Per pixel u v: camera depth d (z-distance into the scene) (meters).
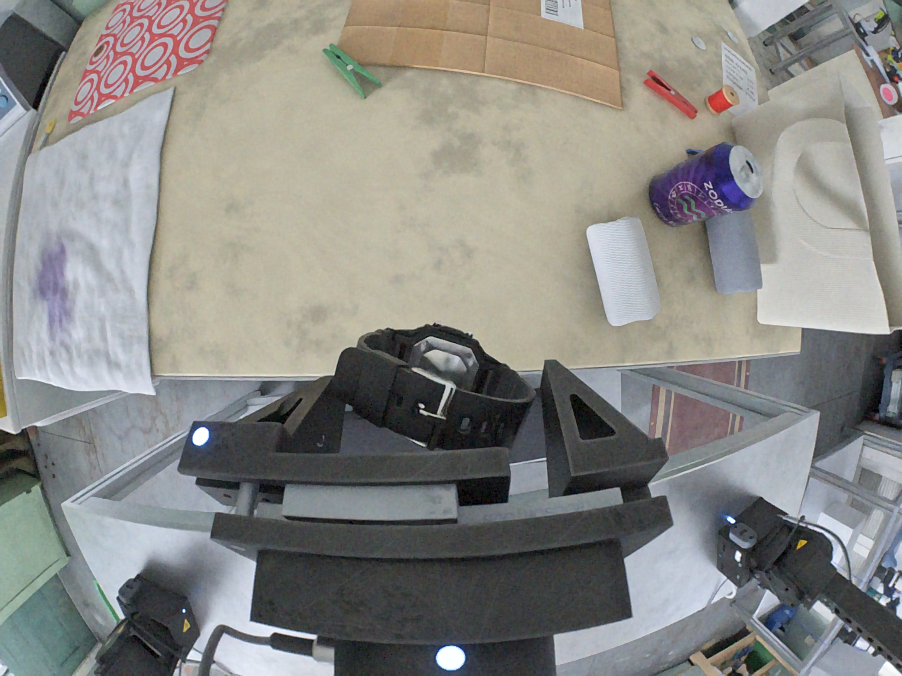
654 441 0.102
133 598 0.282
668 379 0.828
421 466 0.079
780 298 0.311
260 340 0.316
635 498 0.108
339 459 0.082
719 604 1.518
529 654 0.059
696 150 0.321
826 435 1.478
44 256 0.276
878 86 0.422
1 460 0.908
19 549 0.733
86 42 0.241
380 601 0.062
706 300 0.346
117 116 0.271
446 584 0.064
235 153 0.297
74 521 0.316
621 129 0.323
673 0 0.310
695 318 0.346
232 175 0.299
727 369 1.335
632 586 0.382
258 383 1.200
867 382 1.510
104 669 0.142
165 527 0.330
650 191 0.321
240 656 0.353
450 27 0.296
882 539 0.566
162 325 0.306
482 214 0.321
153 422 1.176
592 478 0.101
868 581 0.540
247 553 0.076
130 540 0.327
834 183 0.206
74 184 0.273
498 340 0.332
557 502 0.078
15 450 1.088
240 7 0.274
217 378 0.316
